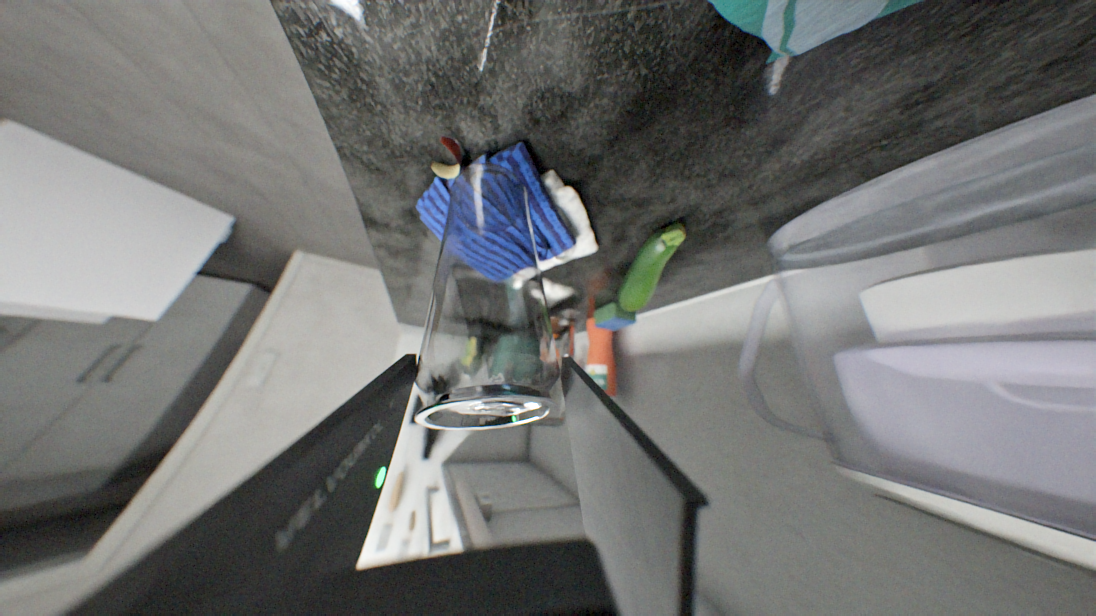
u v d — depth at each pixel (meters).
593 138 0.199
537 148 0.210
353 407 0.060
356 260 2.352
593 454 0.074
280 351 2.032
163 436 2.695
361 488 0.065
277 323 2.075
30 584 1.534
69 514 2.729
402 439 0.799
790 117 0.183
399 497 0.745
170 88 1.131
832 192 0.238
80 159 1.535
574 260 0.374
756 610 0.339
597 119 0.186
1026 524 0.162
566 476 0.710
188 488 1.718
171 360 2.715
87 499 2.766
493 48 0.156
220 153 1.380
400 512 0.750
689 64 0.157
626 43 0.150
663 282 0.418
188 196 1.753
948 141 0.203
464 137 0.207
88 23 1.007
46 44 1.100
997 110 0.189
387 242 0.373
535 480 0.740
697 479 0.408
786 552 0.321
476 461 0.870
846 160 0.211
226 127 1.236
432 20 0.149
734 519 0.363
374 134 0.214
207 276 3.031
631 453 0.054
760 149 0.202
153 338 2.721
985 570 0.246
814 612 0.305
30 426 2.424
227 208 1.814
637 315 0.585
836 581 0.294
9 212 1.410
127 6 0.938
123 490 2.824
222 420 1.829
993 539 0.182
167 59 1.040
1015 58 0.168
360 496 0.065
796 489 0.319
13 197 1.420
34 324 2.568
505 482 0.702
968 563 0.250
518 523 0.497
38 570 1.558
